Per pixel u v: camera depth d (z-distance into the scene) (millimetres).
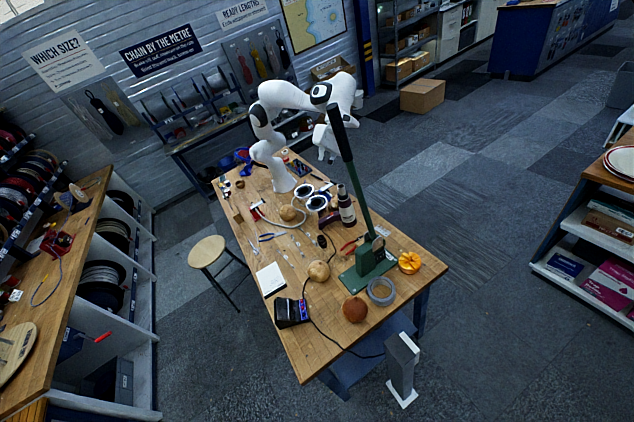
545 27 2953
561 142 2454
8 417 1091
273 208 1601
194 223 3304
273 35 3360
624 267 1256
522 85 3402
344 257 1169
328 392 1539
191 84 3023
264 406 1585
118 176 3323
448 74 4337
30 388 1122
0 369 1201
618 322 1332
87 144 3036
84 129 2951
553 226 1369
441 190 2460
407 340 936
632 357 1235
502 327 1519
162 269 2822
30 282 1769
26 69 2470
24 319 1492
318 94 884
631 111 2006
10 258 2062
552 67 3517
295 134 3907
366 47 4033
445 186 2483
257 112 1128
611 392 1175
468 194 2327
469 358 1459
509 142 2670
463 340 1530
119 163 3303
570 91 2999
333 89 862
